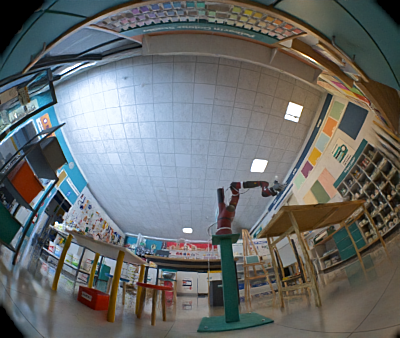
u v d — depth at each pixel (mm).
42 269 389
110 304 369
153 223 8184
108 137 3828
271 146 4451
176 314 808
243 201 6679
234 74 2821
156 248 9840
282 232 1315
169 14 514
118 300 841
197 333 402
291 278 1821
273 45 1070
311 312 361
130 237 10062
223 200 1360
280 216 953
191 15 572
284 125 3853
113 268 3849
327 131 3099
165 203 6589
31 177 364
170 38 1160
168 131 3958
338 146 2713
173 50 1308
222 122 3839
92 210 5542
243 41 1228
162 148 4381
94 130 3528
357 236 1582
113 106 3106
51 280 341
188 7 430
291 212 924
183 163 4875
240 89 3120
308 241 3700
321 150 3459
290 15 153
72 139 3544
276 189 1251
